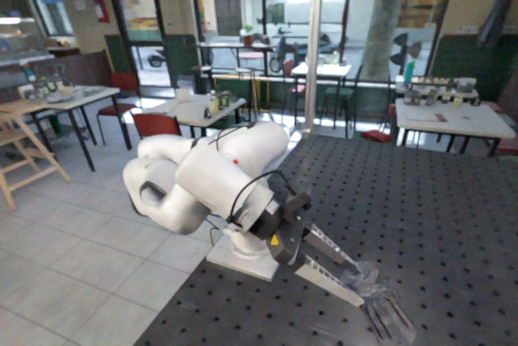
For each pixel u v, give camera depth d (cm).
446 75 366.5
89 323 156.9
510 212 87.2
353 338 55.6
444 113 214.7
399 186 101.3
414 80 306.1
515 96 294.4
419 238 78.7
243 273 70.2
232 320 59.6
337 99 367.8
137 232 220.6
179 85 504.8
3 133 256.9
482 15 324.6
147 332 57.9
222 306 62.5
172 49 493.8
